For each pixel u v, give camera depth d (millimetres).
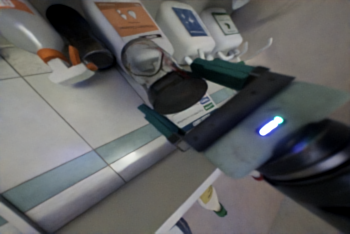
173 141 92
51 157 280
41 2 235
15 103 271
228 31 482
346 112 518
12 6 174
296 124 59
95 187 307
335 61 452
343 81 469
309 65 506
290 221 591
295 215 605
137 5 292
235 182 550
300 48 493
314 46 464
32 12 191
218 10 477
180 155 361
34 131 276
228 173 63
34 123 279
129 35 272
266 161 62
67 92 320
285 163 54
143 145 385
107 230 195
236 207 522
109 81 376
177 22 358
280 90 72
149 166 379
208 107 553
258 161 60
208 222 444
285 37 503
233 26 503
